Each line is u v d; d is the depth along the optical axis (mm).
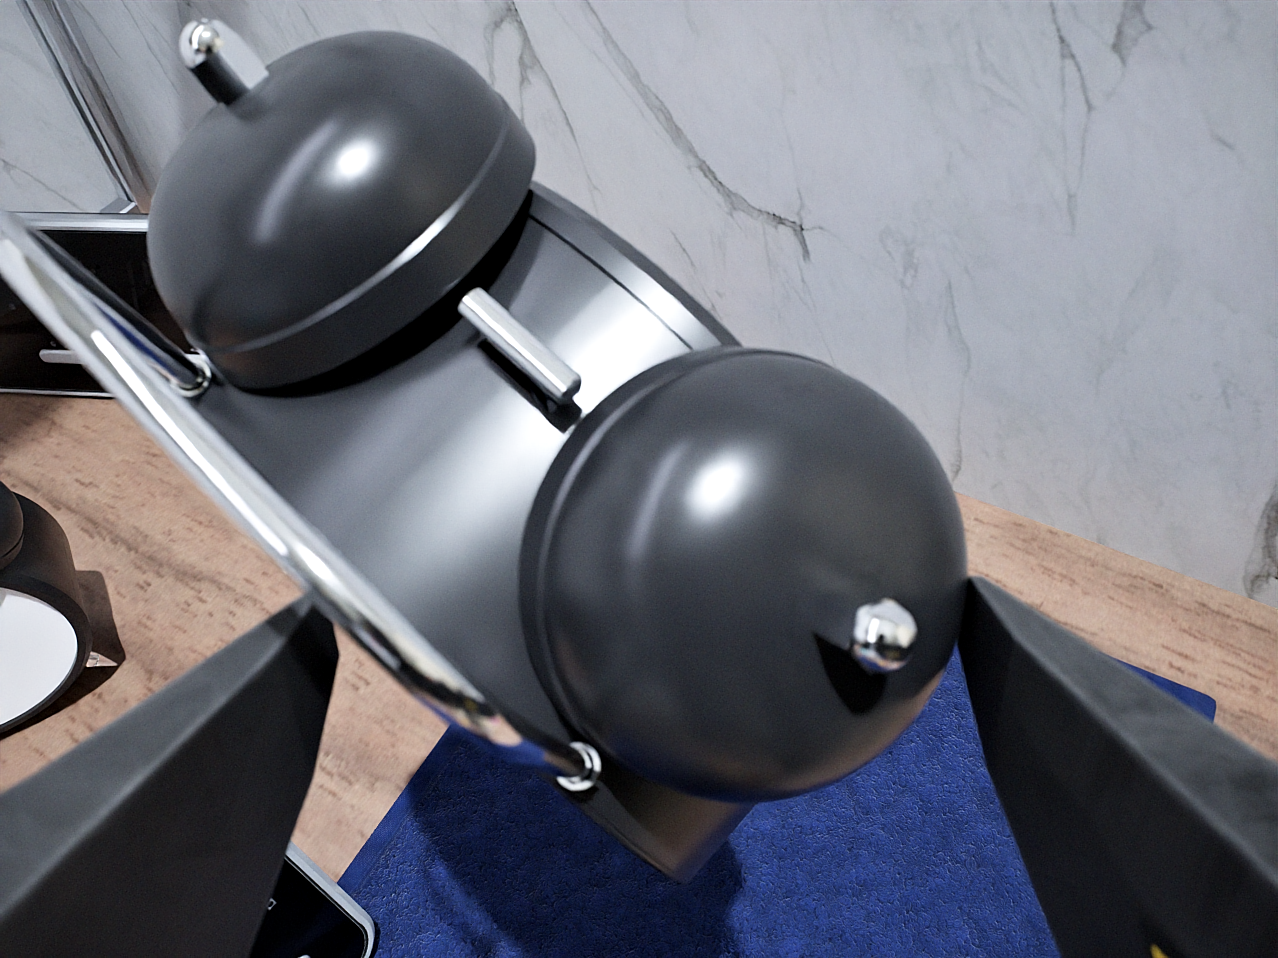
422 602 109
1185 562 448
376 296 109
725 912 366
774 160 405
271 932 320
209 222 107
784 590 93
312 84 110
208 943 88
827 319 453
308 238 105
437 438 113
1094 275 369
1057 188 352
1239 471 398
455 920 369
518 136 121
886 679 100
